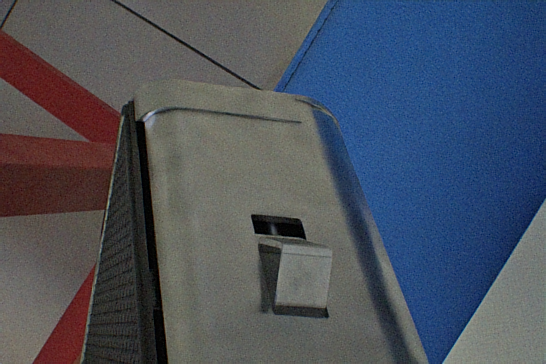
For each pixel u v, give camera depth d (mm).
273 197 112
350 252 106
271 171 116
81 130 896
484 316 315
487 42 318
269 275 102
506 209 316
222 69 1009
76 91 897
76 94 897
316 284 97
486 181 318
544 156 314
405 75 324
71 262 1043
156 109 123
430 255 321
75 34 1043
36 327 1052
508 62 317
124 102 1031
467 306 319
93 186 665
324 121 130
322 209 112
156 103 124
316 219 110
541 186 314
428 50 322
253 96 129
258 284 99
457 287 319
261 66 1001
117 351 109
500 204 317
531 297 312
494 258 317
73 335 898
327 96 329
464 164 319
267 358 90
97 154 688
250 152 119
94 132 893
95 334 131
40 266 1051
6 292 1059
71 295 1043
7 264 1059
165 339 95
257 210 109
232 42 1007
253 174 115
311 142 124
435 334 321
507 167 316
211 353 89
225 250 102
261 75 1001
